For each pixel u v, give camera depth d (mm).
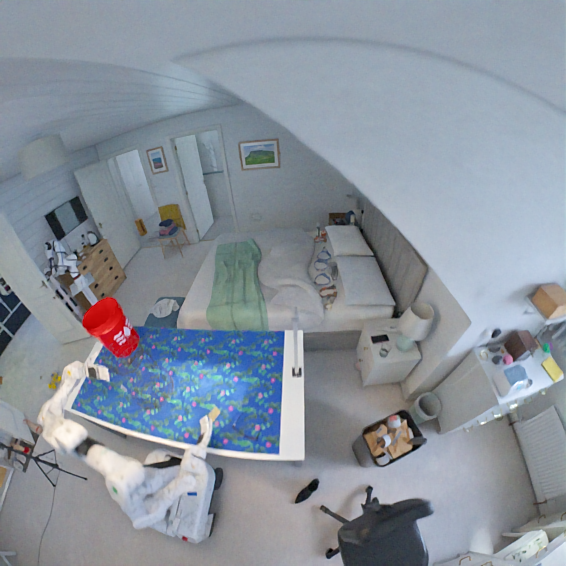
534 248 651
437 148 481
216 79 400
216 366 1315
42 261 2055
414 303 1380
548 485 628
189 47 310
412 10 164
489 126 403
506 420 1332
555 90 197
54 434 455
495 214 585
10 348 2174
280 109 455
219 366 1315
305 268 2223
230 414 1081
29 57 101
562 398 835
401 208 617
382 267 2277
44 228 2049
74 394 1092
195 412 1085
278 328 1918
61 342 2289
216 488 1205
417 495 1103
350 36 310
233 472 1385
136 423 1006
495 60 225
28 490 841
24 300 1724
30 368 1953
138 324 2617
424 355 1502
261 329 1913
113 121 1412
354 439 1539
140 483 538
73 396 1079
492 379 971
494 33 139
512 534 543
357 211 3313
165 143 2882
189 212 3753
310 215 3750
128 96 843
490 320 985
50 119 596
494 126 399
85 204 2781
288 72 393
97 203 2905
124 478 495
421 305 1382
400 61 346
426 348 1481
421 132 460
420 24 200
